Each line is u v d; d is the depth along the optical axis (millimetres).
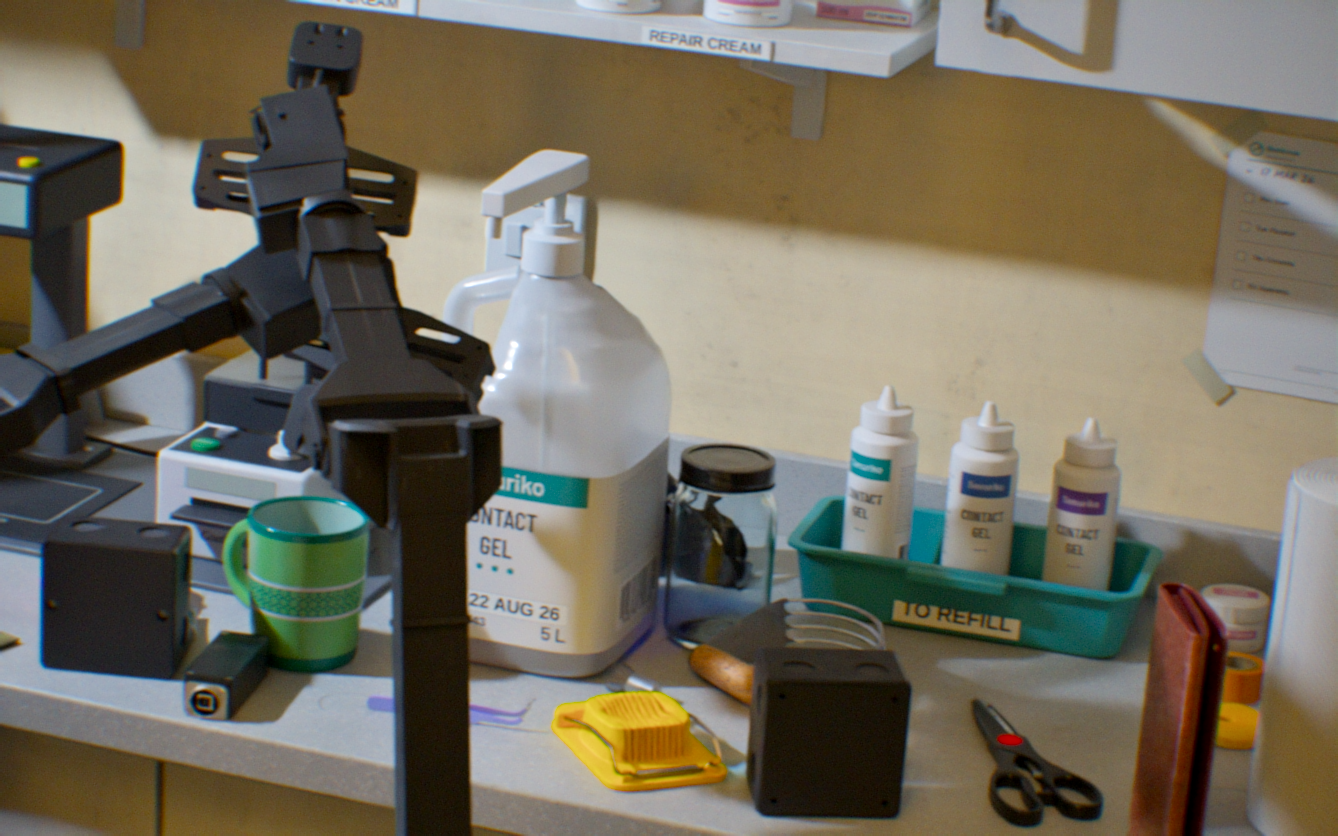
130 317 2123
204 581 2575
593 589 2423
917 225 2710
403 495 1877
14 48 2930
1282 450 2662
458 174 2826
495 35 2783
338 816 2330
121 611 2376
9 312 3002
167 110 2898
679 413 2819
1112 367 2689
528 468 2403
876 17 2558
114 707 2337
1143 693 2503
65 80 2922
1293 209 2606
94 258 2959
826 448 2785
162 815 2390
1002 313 2707
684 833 2219
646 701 2342
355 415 1955
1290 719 2222
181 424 2953
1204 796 2129
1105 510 2567
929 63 2671
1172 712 2116
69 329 2791
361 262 2044
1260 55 2324
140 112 2907
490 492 1917
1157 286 2660
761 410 2795
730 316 2782
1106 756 2379
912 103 2685
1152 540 2696
